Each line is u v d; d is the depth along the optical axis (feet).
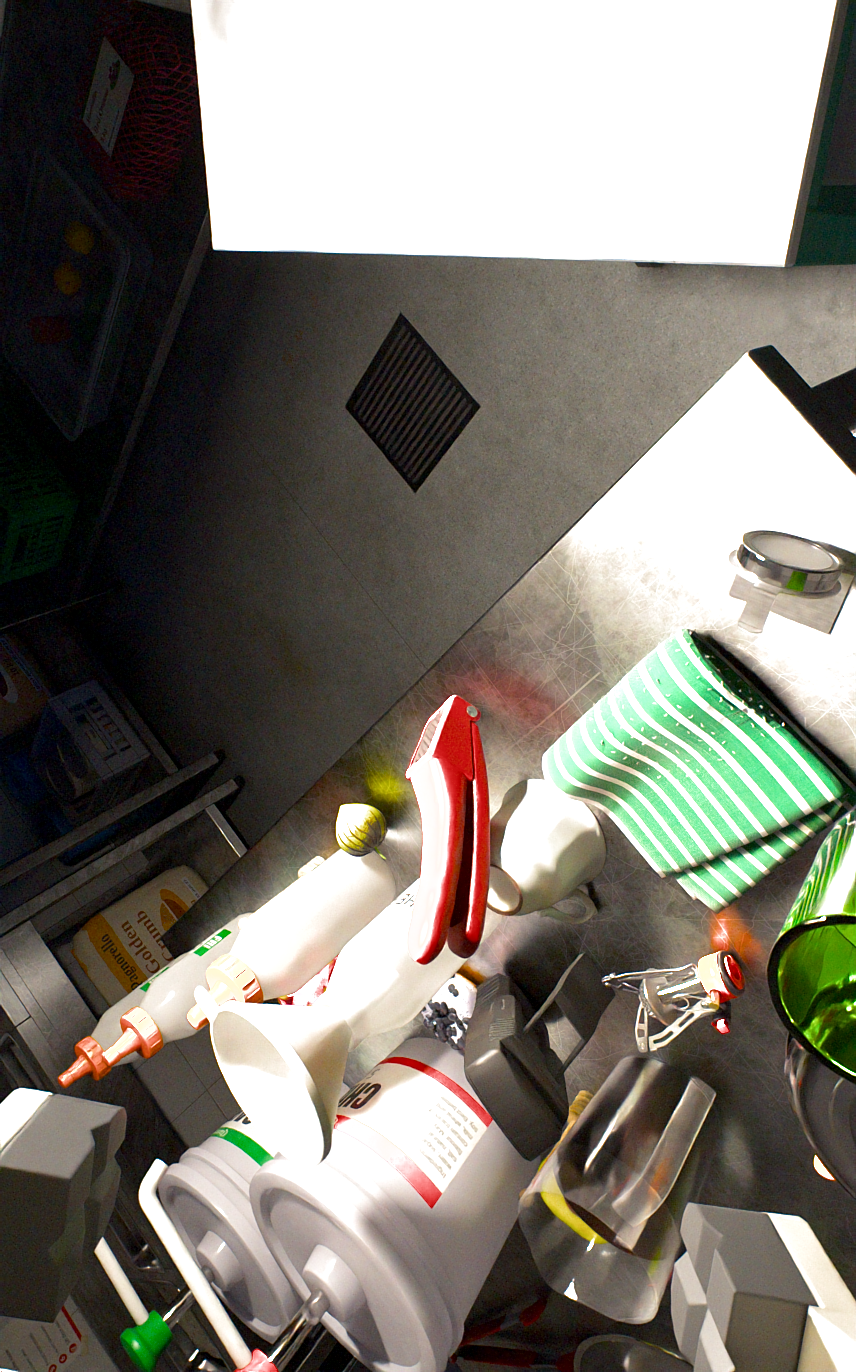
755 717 1.486
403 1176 2.186
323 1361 6.581
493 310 4.759
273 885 2.920
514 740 1.951
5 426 7.421
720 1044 1.902
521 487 5.088
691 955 1.858
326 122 1.759
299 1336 2.115
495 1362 3.066
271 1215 2.421
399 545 5.896
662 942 1.897
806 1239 0.325
